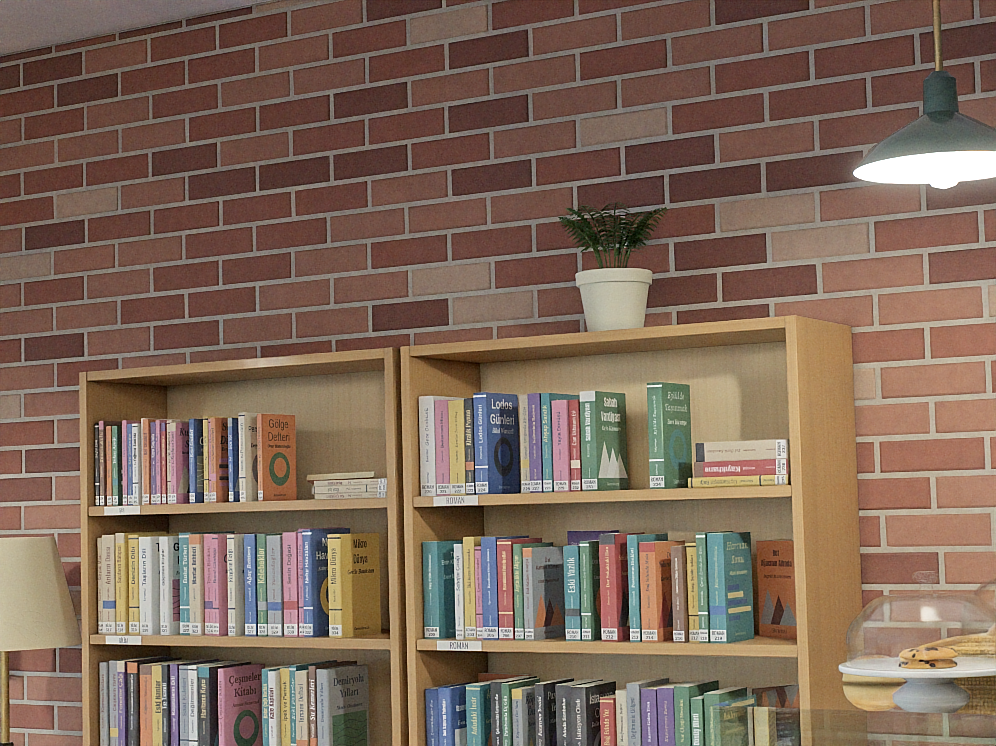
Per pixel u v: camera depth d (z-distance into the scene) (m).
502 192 4.279
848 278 3.843
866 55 3.847
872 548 3.791
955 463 3.709
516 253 4.252
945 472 3.722
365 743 4.227
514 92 4.277
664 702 3.705
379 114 4.465
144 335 4.800
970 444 3.696
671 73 4.073
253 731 4.337
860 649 3.764
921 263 3.767
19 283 5.036
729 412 3.951
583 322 4.155
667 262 4.055
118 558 4.437
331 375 4.481
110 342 4.858
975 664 2.816
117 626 4.428
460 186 4.336
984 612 3.665
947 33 3.763
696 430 3.987
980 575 3.674
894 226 3.798
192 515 4.676
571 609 3.821
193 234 4.736
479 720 3.925
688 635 3.698
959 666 2.789
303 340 4.546
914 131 2.705
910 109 3.794
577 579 3.817
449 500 3.952
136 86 4.856
